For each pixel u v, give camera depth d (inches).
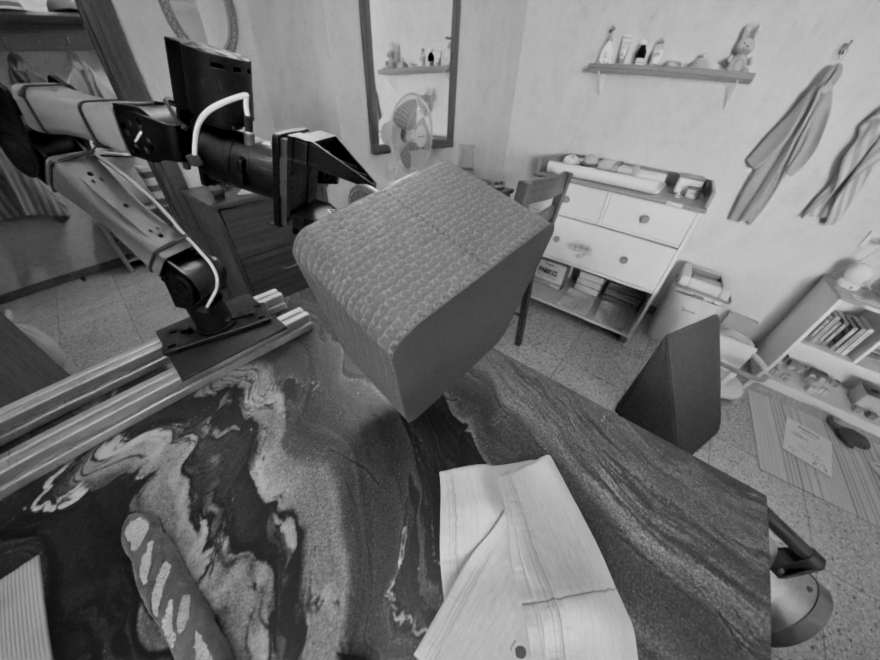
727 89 49.45
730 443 48.83
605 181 55.42
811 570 21.44
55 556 10.74
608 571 11.38
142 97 38.67
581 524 12.73
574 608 10.06
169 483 13.71
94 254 85.68
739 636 9.94
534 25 63.07
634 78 57.49
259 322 20.84
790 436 49.67
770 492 41.83
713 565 11.91
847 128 41.88
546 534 12.60
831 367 58.53
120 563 10.91
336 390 19.07
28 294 76.39
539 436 17.06
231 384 18.96
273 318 21.85
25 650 8.33
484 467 13.87
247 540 12.14
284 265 54.42
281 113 51.55
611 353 66.87
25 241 71.76
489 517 12.29
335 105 42.14
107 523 12.00
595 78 61.73
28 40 55.94
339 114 42.86
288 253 53.96
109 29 32.69
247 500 13.45
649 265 56.84
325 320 24.88
